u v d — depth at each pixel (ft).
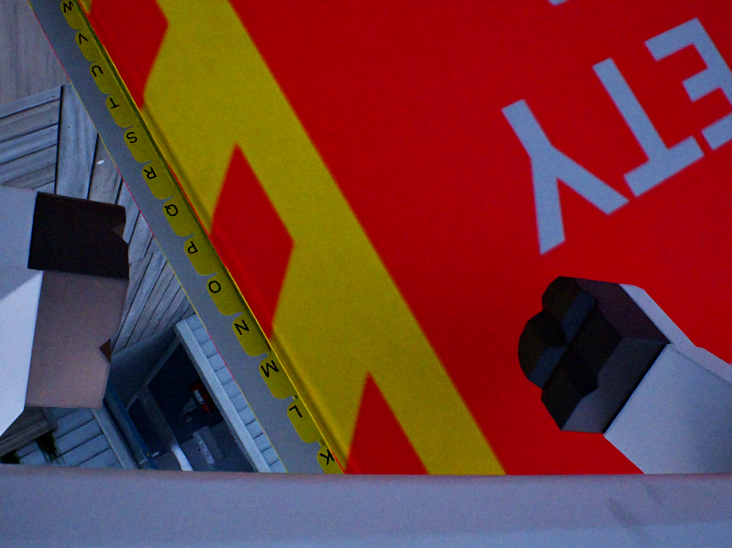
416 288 0.429
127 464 21.989
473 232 0.448
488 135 0.467
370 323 0.416
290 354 0.401
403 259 0.430
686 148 0.514
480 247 0.447
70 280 0.229
